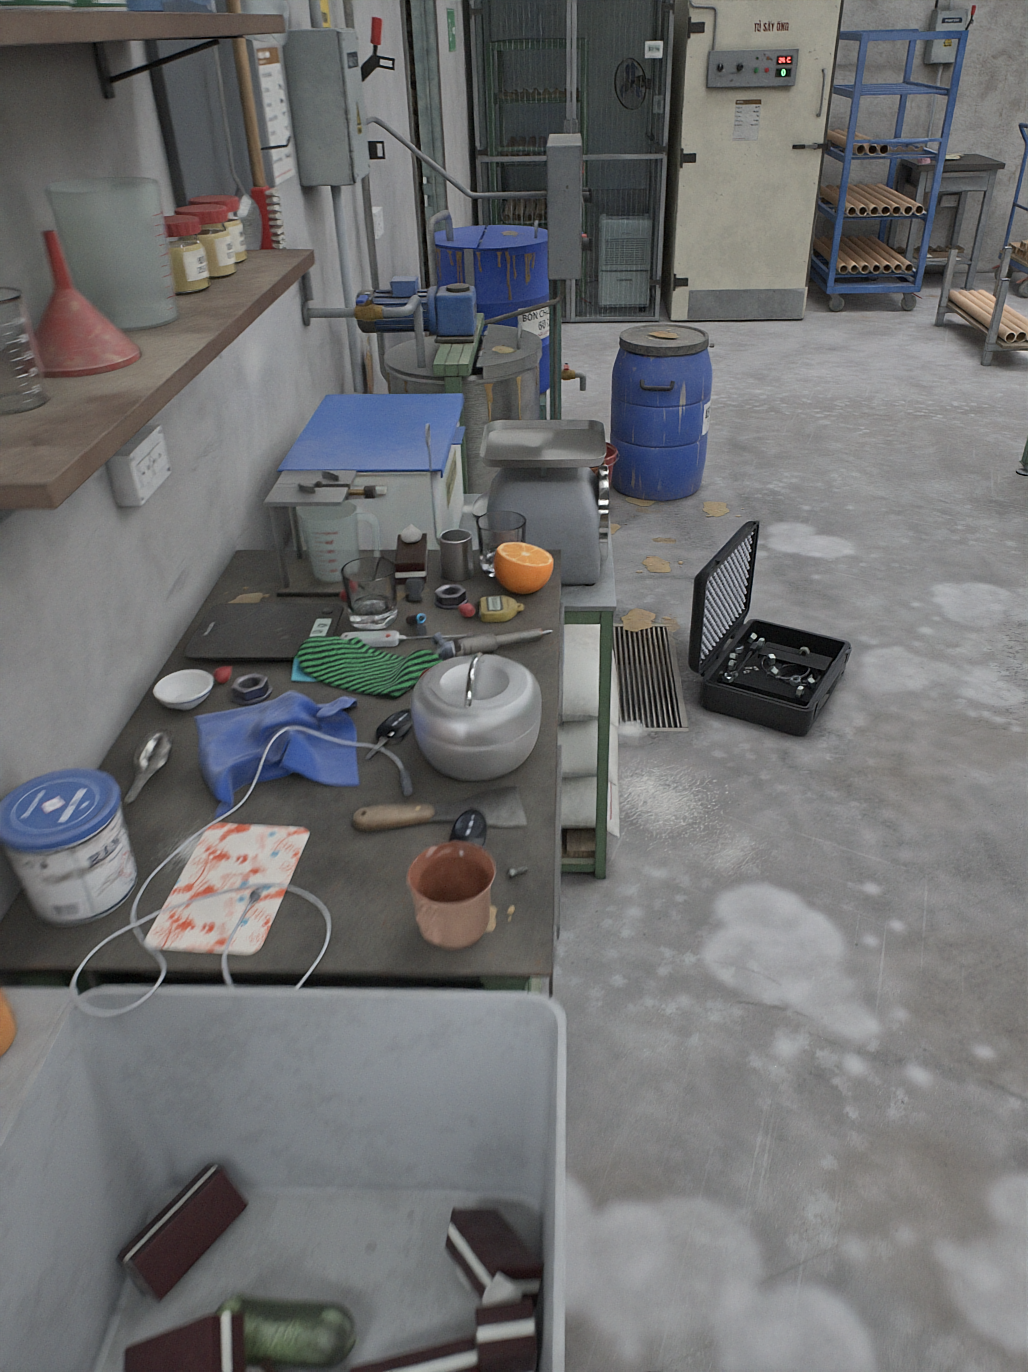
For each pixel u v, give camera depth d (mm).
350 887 1126
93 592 1309
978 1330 1513
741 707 2797
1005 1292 1557
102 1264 1021
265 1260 1081
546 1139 1058
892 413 4968
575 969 2099
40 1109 924
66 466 797
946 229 7418
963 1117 1802
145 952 1053
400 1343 1011
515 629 1597
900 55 6843
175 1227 1053
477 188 6155
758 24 5643
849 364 5676
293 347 2247
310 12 2199
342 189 2725
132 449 1354
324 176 2289
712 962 2107
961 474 4296
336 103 2209
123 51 1396
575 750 2213
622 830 2455
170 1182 1145
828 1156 1745
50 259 987
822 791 2563
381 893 1117
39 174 1176
